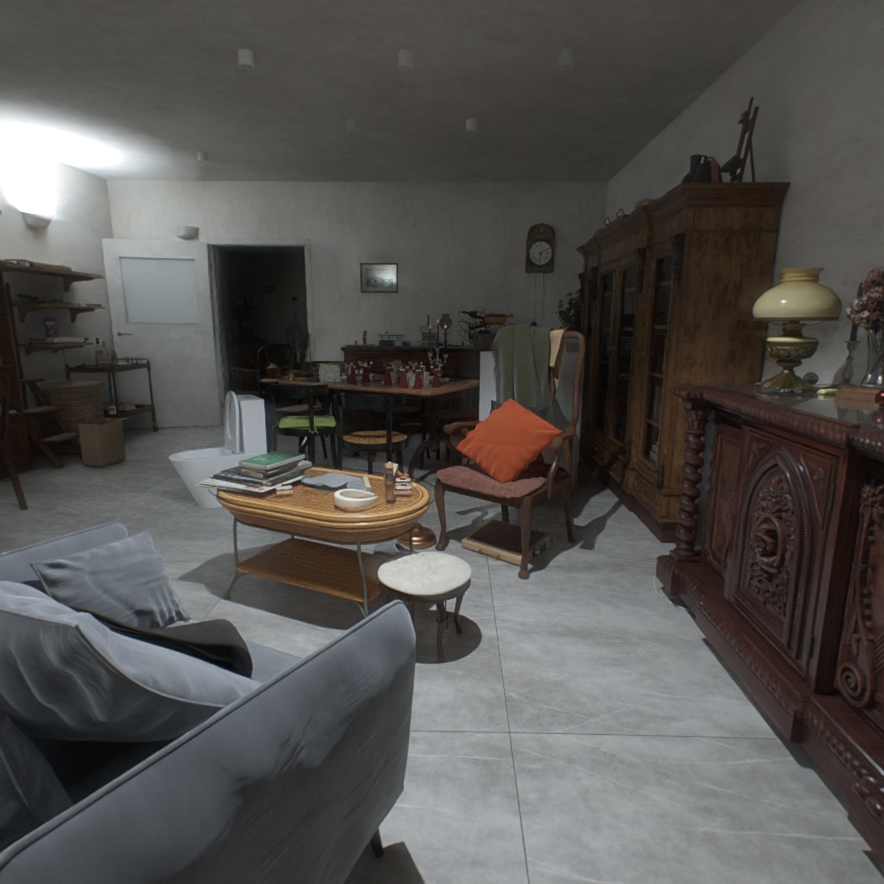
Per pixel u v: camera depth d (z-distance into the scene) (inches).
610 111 161.40
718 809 57.14
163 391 254.47
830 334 96.76
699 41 121.69
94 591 53.41
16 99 156.82
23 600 29.74
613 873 50.46
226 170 226.94
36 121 173.85
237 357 322.69
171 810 26.65
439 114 164.14
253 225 247.35
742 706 72.39
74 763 39.89
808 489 64.01
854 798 52.06
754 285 113.86
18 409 180.06
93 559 55.31
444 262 248.96
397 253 248.56
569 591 102.74
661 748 65.13
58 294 215.61
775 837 54.17
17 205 195.75
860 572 58.44
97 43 124.50
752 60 123.81
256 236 248.24
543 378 121.44
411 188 243.15
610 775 61.21
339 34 119.21
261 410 148.66
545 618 93.32
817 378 91.54
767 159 117.13
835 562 59.99
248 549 120.86
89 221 233.39
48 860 22.49
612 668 80.00
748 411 73.85
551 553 119.58
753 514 74.61
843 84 94.60
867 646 57.50
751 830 54.86
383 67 134.31
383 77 139.75
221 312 258.06
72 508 146.76
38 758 29.28
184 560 115.22
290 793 32.93
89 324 233.63
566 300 251.25
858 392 74.56
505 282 250.18
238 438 146.64
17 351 191.65
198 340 253.54
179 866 26.16
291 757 33.18
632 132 179.03
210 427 258.89
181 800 27.25
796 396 78.40
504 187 242.40
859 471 58.00
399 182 242.76
